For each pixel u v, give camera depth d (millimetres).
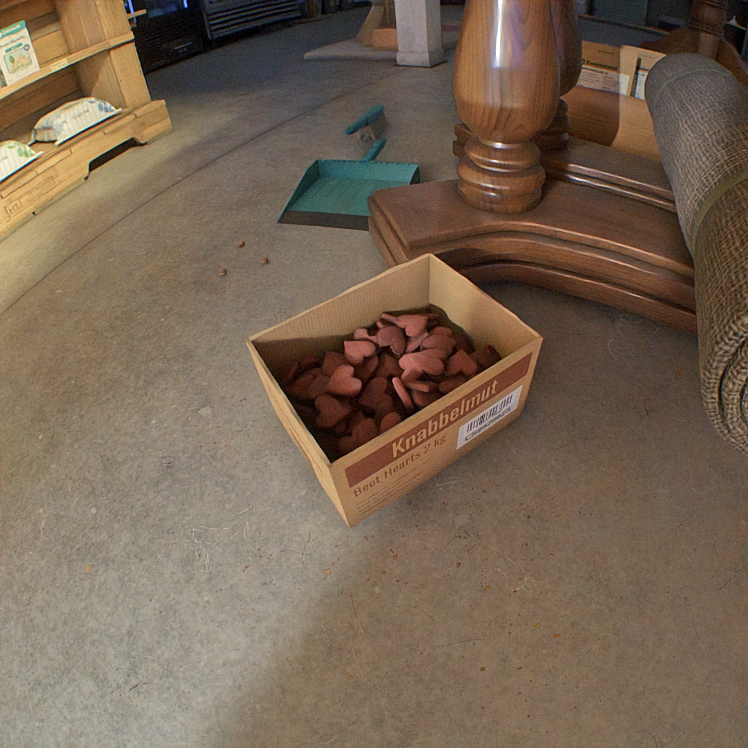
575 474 453
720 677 275
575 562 388
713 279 299
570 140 807
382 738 299
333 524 445
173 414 561
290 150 1147
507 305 642
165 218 955
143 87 1358
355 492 394
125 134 1327
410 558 414
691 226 407
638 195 678
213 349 636
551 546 403
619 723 274
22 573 408
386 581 400
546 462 467
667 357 546
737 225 284
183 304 718
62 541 439
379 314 536
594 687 303
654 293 552
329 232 819
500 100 477
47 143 1265
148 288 765
